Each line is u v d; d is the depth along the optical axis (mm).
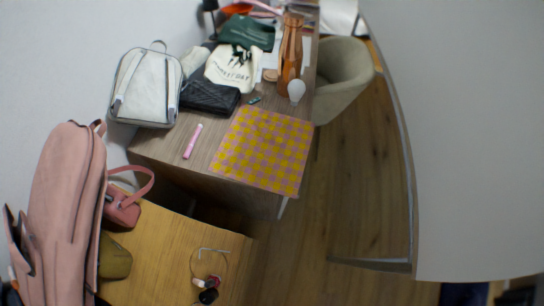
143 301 297
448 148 300
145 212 429
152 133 564
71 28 211
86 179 189
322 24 1786
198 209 1180
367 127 1559
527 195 78
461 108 262
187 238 405
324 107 842
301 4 1100
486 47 162
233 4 937
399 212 1162
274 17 1016
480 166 197
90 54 306
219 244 403
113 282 306
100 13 278
